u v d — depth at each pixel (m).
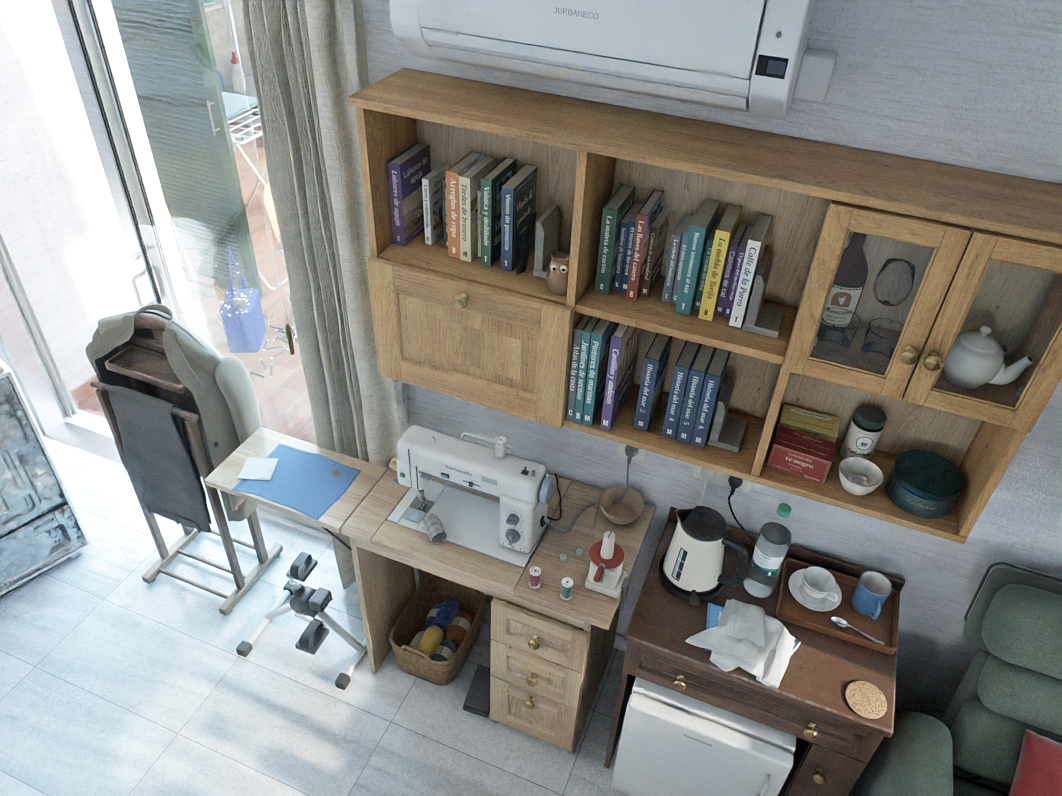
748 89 1.422
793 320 1.773
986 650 1.964
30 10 3.048
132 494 3.306
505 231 1.828
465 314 1.900
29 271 3.337
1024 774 1.876
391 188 1.874
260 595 2.942
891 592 2.140
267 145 1.938
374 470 2.412
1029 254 1.344
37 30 3.094
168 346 2.373
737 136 1.599
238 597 2.888
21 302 3.275
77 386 3.723
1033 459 1.827
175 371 2.363
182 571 3.011
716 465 1.888
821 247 1.472
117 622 2.824
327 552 3.114
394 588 2.665
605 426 1.960
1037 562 1.982
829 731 1.948
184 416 2.392
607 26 1.431
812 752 2.020
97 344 2.441
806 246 1.731
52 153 3.292
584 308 1.780
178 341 2.368
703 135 1.595
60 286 3.497
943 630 2.225
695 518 2.043
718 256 1.660
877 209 1.410
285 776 2.428
